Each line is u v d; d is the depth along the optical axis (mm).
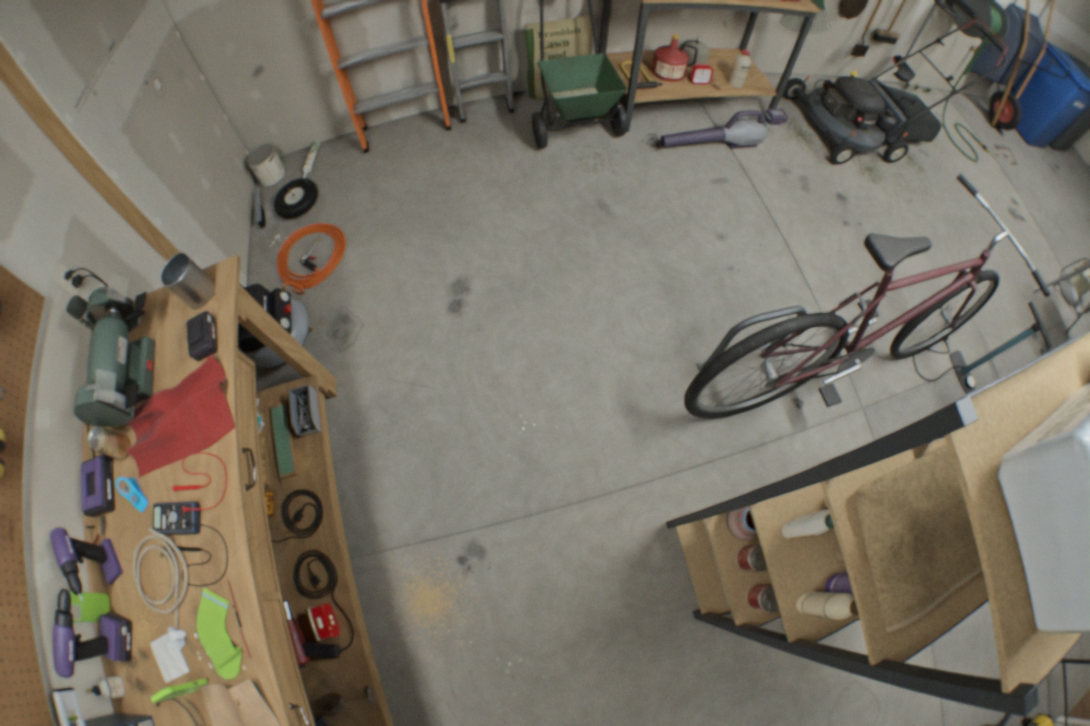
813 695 1592
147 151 1290
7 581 547
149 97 1264
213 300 1102
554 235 2235
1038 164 2819
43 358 841
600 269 2179
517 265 2177
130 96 1135
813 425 1964
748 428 1955
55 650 565
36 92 655
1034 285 2312
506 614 1707
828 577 990
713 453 1919
